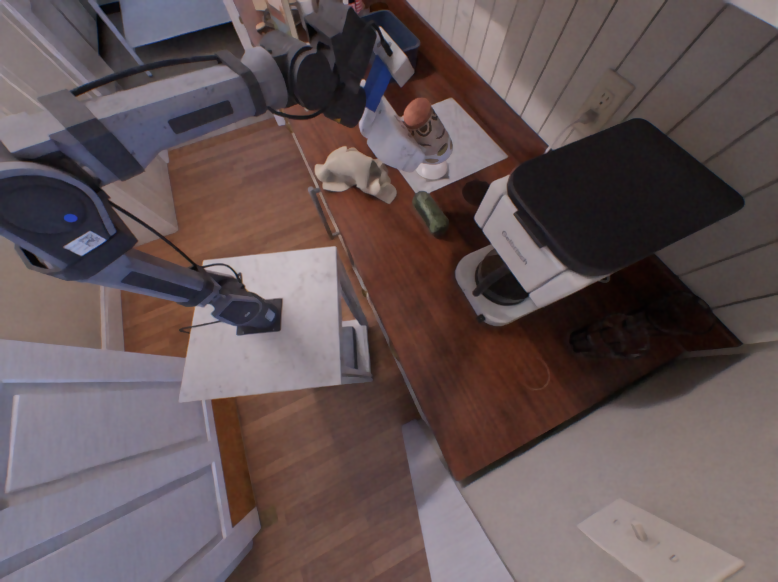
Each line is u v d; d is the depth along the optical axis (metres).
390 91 0.904
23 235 0.182
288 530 1.173
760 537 0.210
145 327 1.551
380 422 1.326
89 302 1.439
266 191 1.916
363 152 0.799
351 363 1.198
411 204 0.720
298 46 0.266
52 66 1.326
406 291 0.624
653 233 0.301
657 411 0.437
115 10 2.949
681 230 0.301
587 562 0.255
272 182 1.946
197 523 0.894
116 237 0.226
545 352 0.562
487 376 0.547
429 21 0.885
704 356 0.543
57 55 1.374
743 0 0.168
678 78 0.412
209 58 0.247
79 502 0.622
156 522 0.771
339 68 0.311
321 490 1.226
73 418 0.682
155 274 0.295
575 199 0.322
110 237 0.224
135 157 0.217
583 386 0.535
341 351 0.567
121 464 0.751
